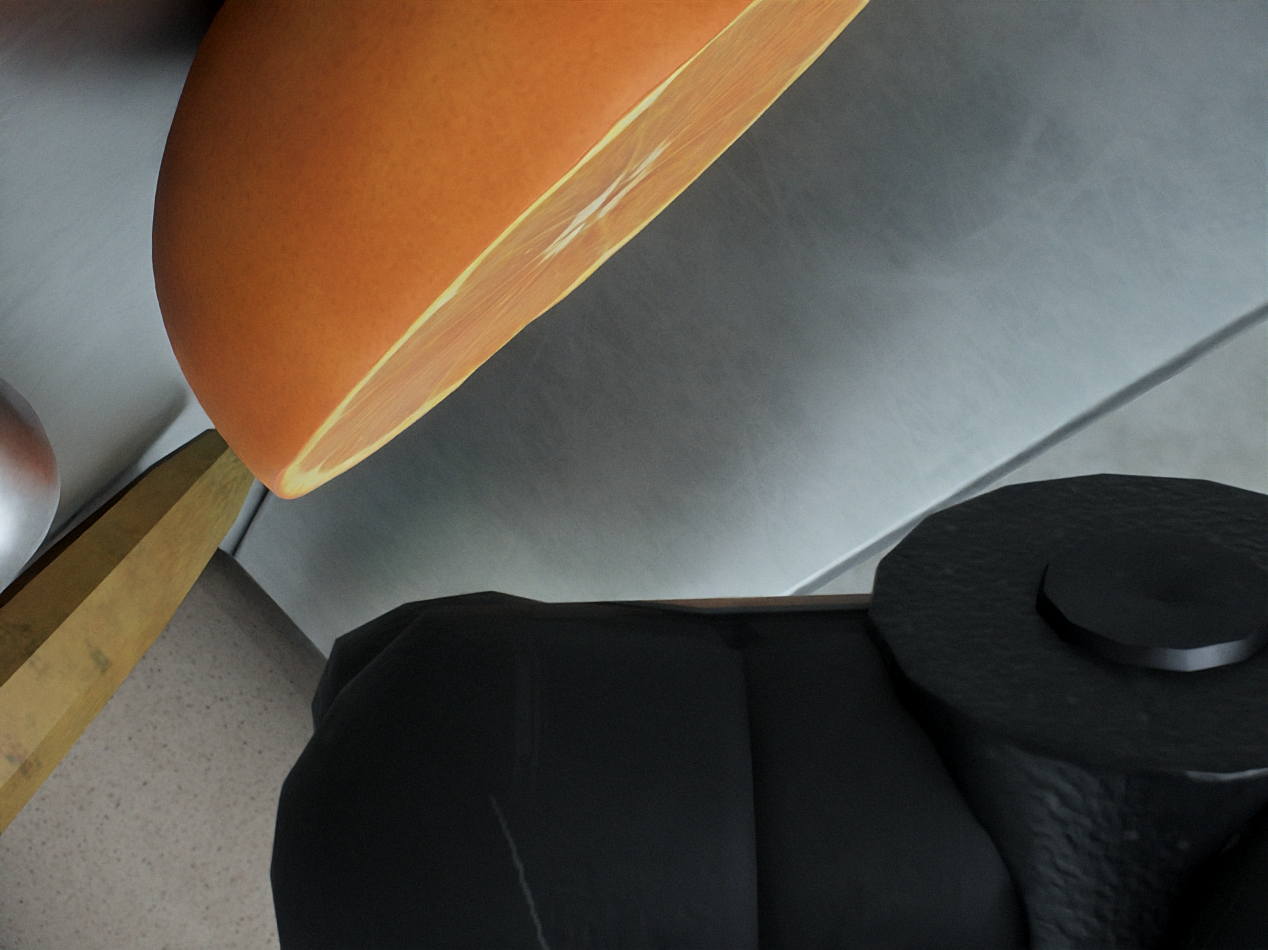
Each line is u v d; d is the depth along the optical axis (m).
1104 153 0.235
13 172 0.190
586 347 0.353
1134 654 0.063
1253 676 0.063
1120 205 0.239
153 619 0.354
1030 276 0.258
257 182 0.177
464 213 0.168
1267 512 0.070
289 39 0.177
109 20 0.177
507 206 0.168
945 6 0.237
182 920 0.416
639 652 0.065
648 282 0.324
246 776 0.422
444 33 0.169
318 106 0.173
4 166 0.187
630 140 0.180
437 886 0.062
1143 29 0.219
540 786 0.062
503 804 0.062
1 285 0.215
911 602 0.066
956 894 0.062
